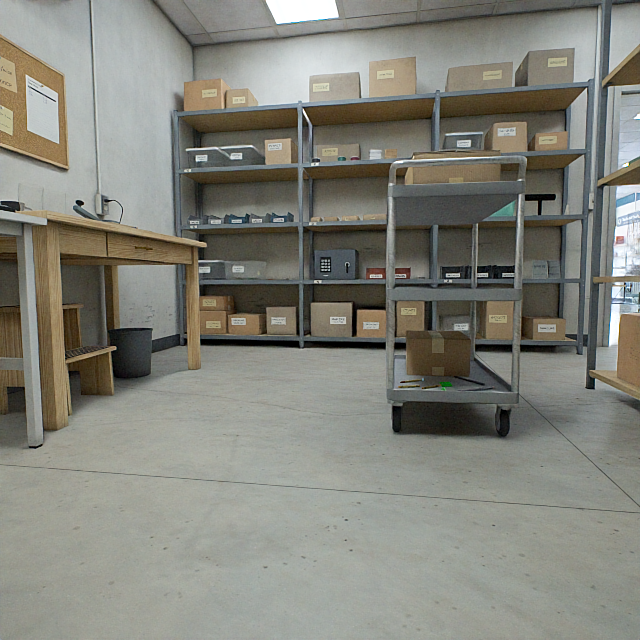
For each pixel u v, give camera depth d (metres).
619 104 3.553
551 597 0.767
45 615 0.730
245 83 4.062
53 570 0.845
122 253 2.042
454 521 1.012
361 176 3.912
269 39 3.994
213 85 3.685
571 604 0.750
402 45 3.807
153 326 3.502
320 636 0.684
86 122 2.734
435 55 3.769
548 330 3.409
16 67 2.211
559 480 1.219
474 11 3.612
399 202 1.586
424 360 1.874
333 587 0.794
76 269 2.661
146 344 2.599
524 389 2.253
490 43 3.689
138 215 3.287
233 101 3.700
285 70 3.991
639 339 1.882
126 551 0.904
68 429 1.662
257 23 3.761
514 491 1.156
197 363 2.793
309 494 1.144
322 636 0.684
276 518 1.028
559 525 0.994
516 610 0.737
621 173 1.936
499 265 3.813
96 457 1.393
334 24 3.785
